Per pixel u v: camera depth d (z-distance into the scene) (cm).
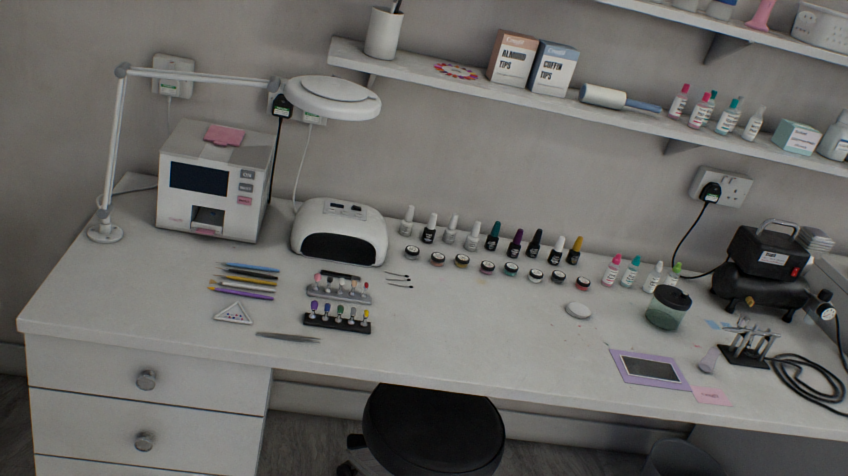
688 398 138.1
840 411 146.9
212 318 125.0
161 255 138.5
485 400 165.7
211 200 144.4
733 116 156.2
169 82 151.9
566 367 137.7
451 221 170.1
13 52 151.7
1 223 173.4
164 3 148.6
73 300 120.1
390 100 163.5
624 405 132.1
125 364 121.5
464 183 176.2
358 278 147.7
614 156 174.9
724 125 157.4
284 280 141.2
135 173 166.0
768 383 150.1
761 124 172.9
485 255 171.6
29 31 149.6
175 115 161.9
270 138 156.5
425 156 171.6
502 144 171.2
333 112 120.2
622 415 223.7
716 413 135.8
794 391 149.5
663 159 176.3
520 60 148.9
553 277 167.2
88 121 161.1
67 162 166.1
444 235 172.0
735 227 188.6
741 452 198.5
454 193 177.5
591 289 169.0
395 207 178.5
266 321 128.0
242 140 151.8
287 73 158.5
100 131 162.6
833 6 158.3
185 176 141.1
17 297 185.2
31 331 114.1
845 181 183.2
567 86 151.8
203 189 142.9
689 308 157.3
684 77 165.1
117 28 150.7
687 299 158.6
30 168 166.2
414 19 154.0
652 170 177.7
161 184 141.7
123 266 132.3
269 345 122.2
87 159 166.0
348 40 152.9
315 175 172.3
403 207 178.6
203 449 133.6
